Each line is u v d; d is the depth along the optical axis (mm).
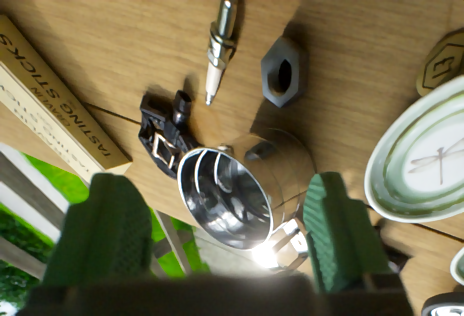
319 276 88
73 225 64
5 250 840
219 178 212
